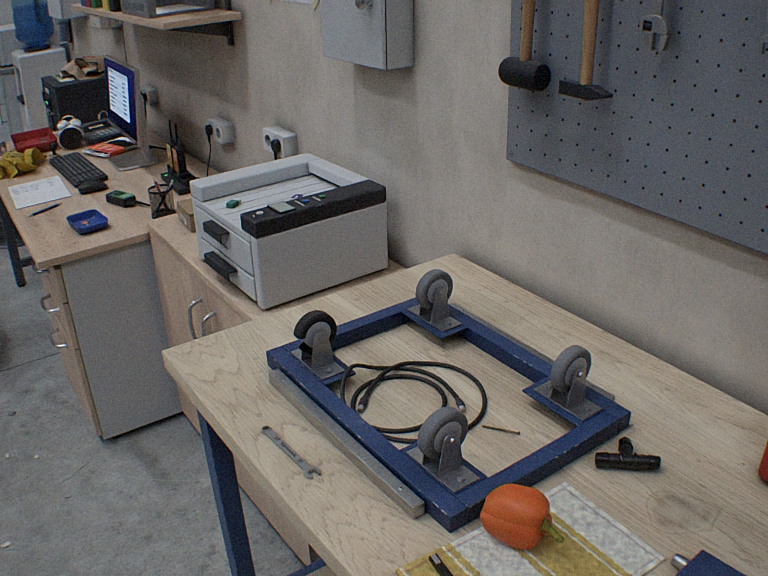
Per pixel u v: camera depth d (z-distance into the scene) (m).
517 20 1.344
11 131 4.830
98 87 3.534
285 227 1.661
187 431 2.535
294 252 1.699
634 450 1.058
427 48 1.610
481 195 1.598
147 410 2.504
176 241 2.090
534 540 0.863
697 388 1.190
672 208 1.177
